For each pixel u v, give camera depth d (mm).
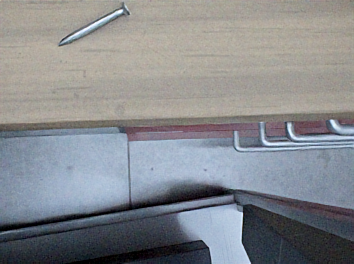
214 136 982
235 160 1144
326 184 1159
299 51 240
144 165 1125
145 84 232
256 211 85
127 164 1121
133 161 1123
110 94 230
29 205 1094
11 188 1094
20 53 228
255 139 1153
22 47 228
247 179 1143
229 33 238
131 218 975
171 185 1126
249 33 238
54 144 1111
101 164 1116
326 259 64
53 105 227
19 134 1002
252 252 88
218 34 237
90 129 1016
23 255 940
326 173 1161
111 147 1121
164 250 913
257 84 237
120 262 862
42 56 229
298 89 238
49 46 229
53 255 945
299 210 596
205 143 1142
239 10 239
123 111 230
